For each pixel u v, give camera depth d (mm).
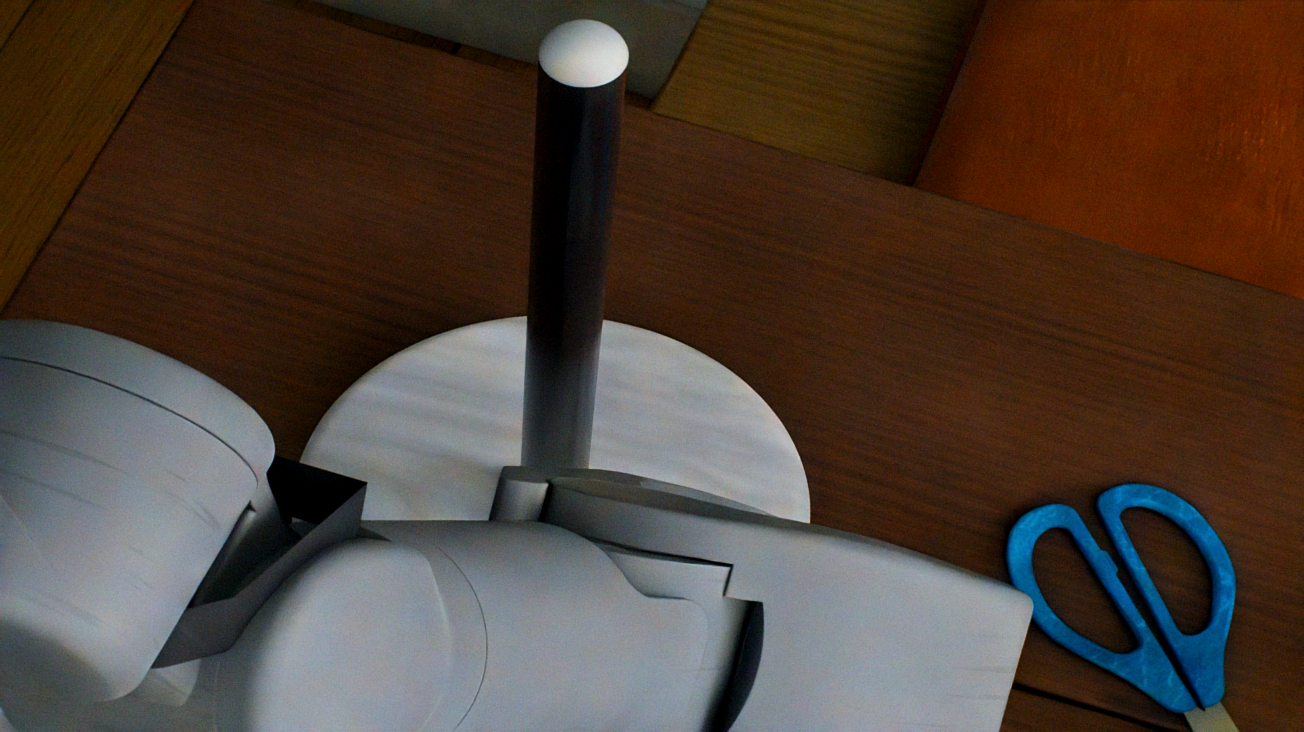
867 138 1553
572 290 944
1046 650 1130
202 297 1174
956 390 1170
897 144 1552
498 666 806
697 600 877
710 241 1191
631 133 1208
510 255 1185
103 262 1178
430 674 778
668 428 1143
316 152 1200
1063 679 1126
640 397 1148
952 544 1145
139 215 1186
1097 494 1155
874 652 893
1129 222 1502
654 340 1157
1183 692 1120
